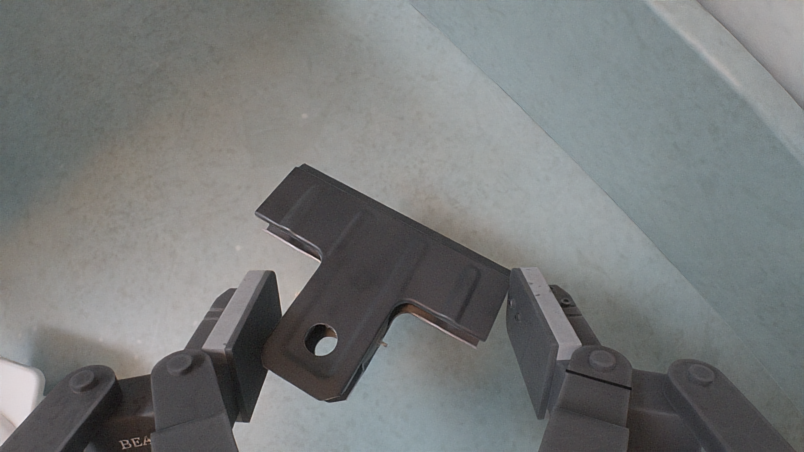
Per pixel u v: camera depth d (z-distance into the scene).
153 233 0.198
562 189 0.219
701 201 0.170
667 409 0.078
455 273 0.128
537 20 0.175
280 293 0.196
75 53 0.216
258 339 0.108
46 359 0.179
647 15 0.134
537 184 0.219
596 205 0.219
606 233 0.216
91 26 0.221
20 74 0.211
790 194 0.133
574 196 0.219
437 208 0.212
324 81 0.223
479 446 0.187
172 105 0.213
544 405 0.098
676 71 0.140
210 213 0.202
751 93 0.125
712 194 0.163
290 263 0.200
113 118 0.209
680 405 0.075
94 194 0.199
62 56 0.215
